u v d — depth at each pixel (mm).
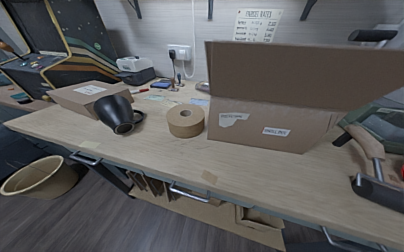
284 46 117
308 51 117
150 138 288
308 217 174
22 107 499
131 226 743
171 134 303
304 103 181
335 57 117
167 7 530
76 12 457
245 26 498
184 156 248
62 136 282
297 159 253
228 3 469
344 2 393
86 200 851
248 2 453
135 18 594
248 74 154
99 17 537
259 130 240
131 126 293
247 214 710
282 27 472
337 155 267
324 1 403
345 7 399
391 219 170
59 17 416
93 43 530
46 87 460
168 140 285
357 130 243
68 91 365
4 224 728
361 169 238
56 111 372
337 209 178
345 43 453
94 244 673
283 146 257
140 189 775
